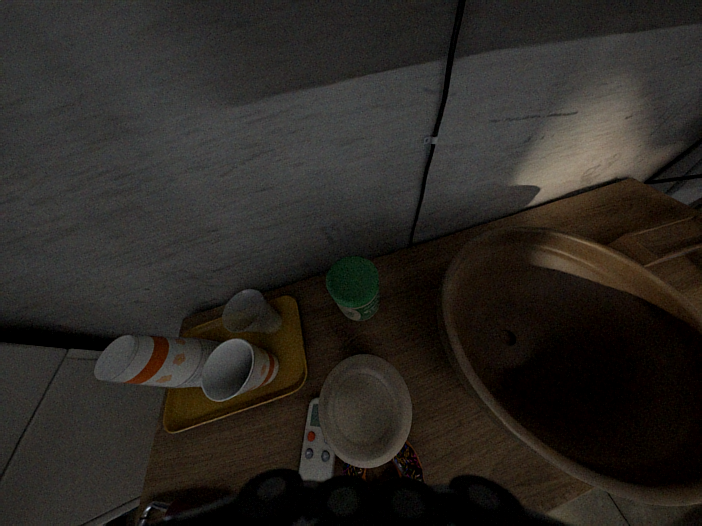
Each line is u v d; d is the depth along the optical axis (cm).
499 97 20.3
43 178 14.1
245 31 11.7
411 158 24.0
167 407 26.4
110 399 32.3
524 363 24.9
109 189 16.5
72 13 8.9
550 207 41.8
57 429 25.1
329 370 28.5
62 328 30.2
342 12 12.3
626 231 35.6
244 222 24.6
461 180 30.0
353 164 22.5
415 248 39.8
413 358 28.0
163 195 18.6
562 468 11.7
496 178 31.9
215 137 16.1
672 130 34.6
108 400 32.0
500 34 15.5
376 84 16.4
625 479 11.1
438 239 40.4
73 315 28.4
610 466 12.8
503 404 17.9
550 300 26.5
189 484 22.1
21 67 9.7
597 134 29.6
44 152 12.9
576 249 22.9
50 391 25.7
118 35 10.1
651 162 43.5
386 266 38.1
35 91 10.6
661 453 12.8
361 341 30.4
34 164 13.2
